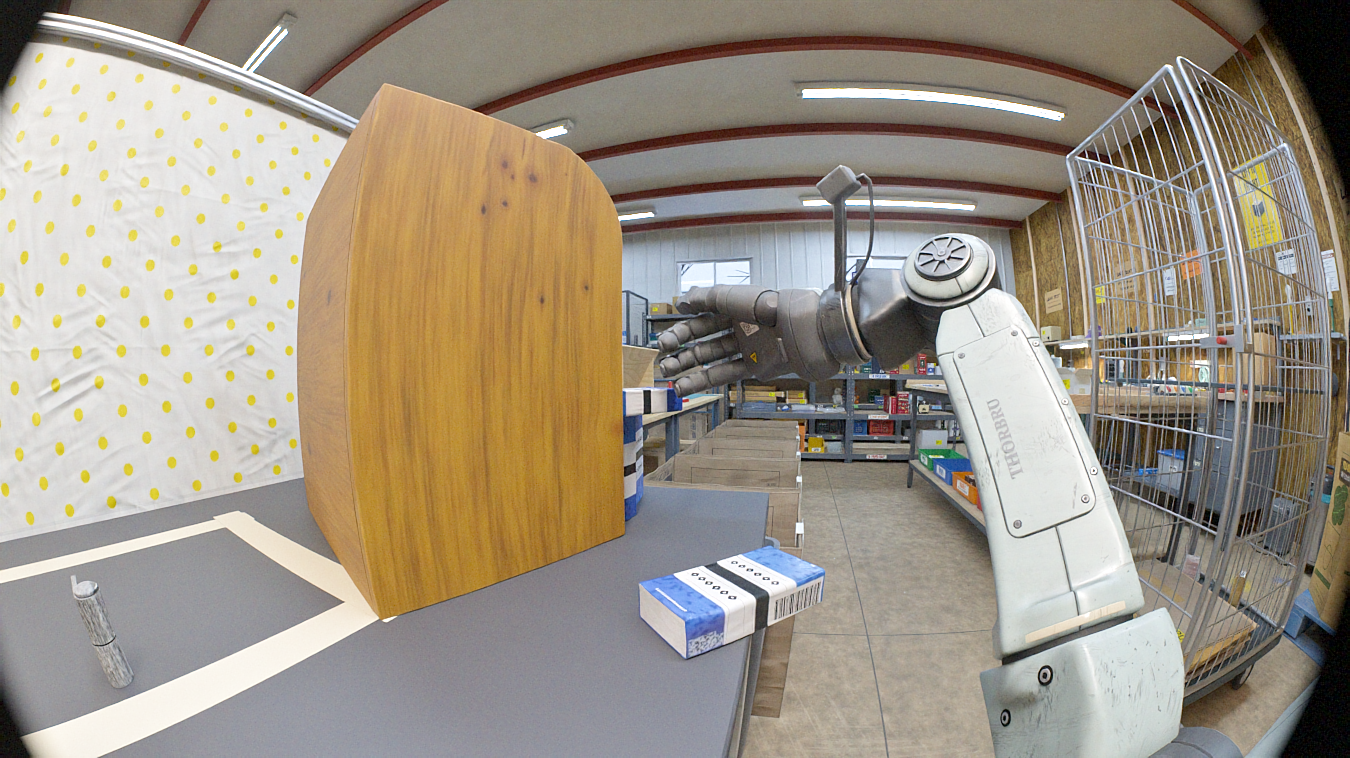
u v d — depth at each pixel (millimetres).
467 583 268
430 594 245
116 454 230
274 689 127
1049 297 4090
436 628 220
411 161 224
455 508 264
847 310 288
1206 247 638
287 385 504
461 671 183
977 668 1005
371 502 218
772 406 4663
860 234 5809
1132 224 2212
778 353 368
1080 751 61
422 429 246
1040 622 110
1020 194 3633
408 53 2098
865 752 797
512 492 300
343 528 252
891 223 5641
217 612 166
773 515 1478
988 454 170
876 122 3110
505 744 137
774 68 2575
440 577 252
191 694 93
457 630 221
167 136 238
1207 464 705
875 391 5741
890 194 4650
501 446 293
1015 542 140
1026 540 137
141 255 250
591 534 364
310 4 1301
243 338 426
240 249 402
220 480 386
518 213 294
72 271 149
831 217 5512
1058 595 112
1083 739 62
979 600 1413
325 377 257
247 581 216
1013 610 125
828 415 4394
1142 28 731
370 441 219
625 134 3677
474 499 276
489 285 280
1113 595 91
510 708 161
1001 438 168
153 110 199
